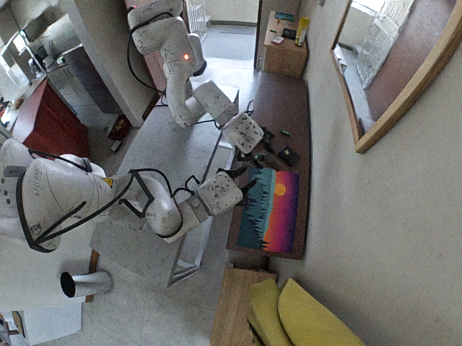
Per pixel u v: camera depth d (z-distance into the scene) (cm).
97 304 110.1
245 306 82.5
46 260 68.9
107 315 107.2
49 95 102.3
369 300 22.5
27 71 120.6
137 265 61.4
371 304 21.4
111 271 124.3
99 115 190.5
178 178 75.5
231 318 79.7
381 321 17.0
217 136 83.4
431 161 15.9
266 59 103.0
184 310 116.4
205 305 118.8
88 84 135.1
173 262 62.7
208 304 119.2
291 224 65.1
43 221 15.2
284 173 72.7
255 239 63.1
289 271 74.2
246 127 51.9
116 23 87.7
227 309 81.8
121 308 112.0
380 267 23.1
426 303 10.4
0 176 11.4
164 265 62.1
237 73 212.7
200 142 82.1
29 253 54.7
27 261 51.6
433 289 10.3
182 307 117.3
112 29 87.5
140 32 31.3
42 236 14.3
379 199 28.4
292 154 73.5
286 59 99.5
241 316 80.2
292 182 71.3
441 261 10.8
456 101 9.6
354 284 28.9
